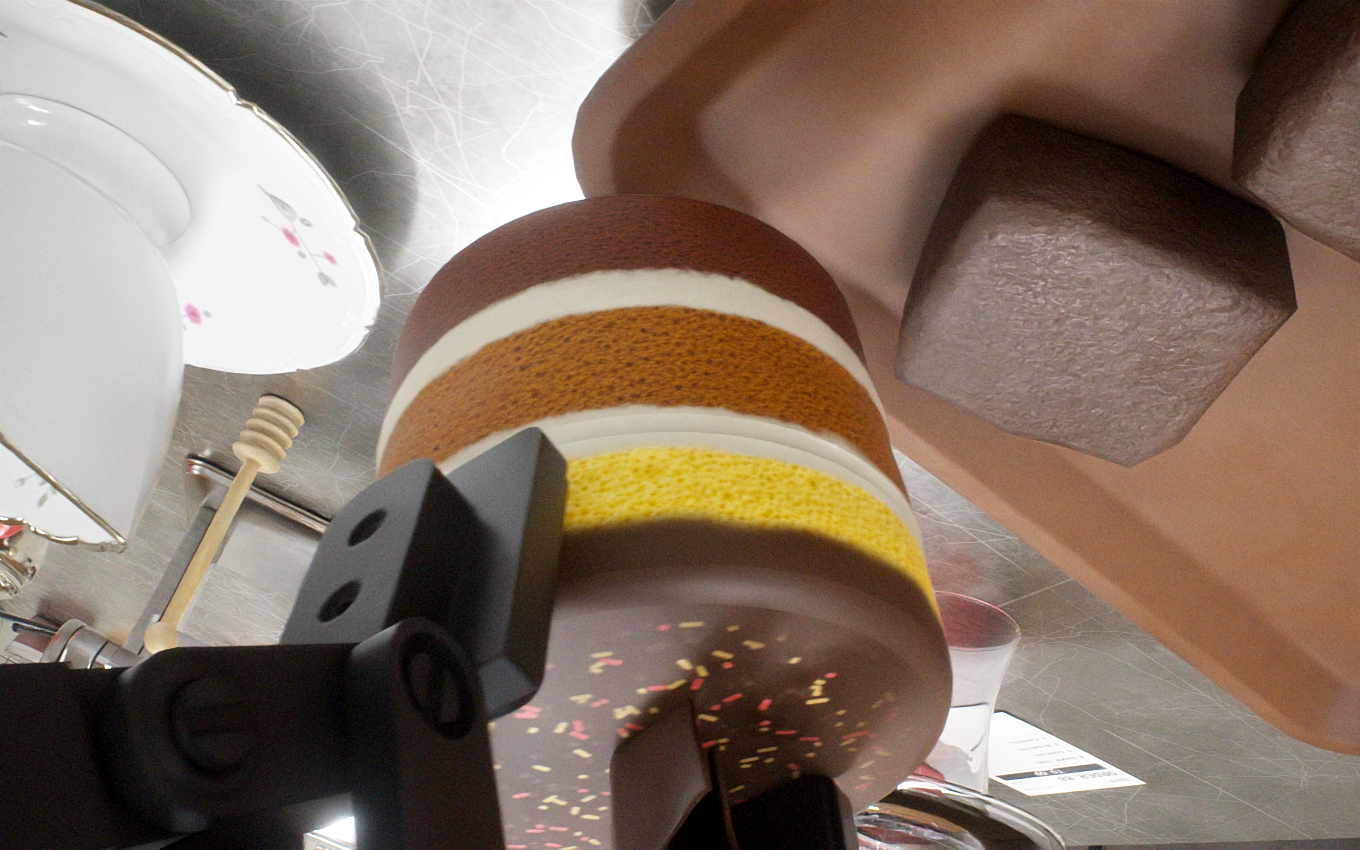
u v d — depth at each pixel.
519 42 0.241
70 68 0.284
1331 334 0.230
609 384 0.146
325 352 0.353
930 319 0.226
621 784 0.145
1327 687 0.355
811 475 0.142
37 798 0.059
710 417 0.143
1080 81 0.199
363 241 0.293
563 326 0.155
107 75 0.280
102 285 0.265
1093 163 0.201
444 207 0.300
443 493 0.116
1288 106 0.159
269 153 0.274
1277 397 0.253
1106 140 0.209
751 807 0.160
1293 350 0.238
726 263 0.167
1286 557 0.307
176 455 0.538
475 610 0.104
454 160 0.282
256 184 0.298
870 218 0.248
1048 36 0.194
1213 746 0.446
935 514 0.356
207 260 0.349
